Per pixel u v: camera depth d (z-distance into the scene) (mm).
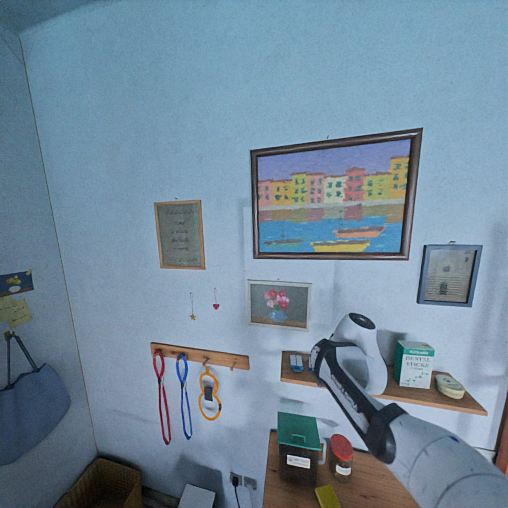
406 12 647
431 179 706
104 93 961
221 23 785
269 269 909
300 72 748
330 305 869
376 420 319
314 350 507
